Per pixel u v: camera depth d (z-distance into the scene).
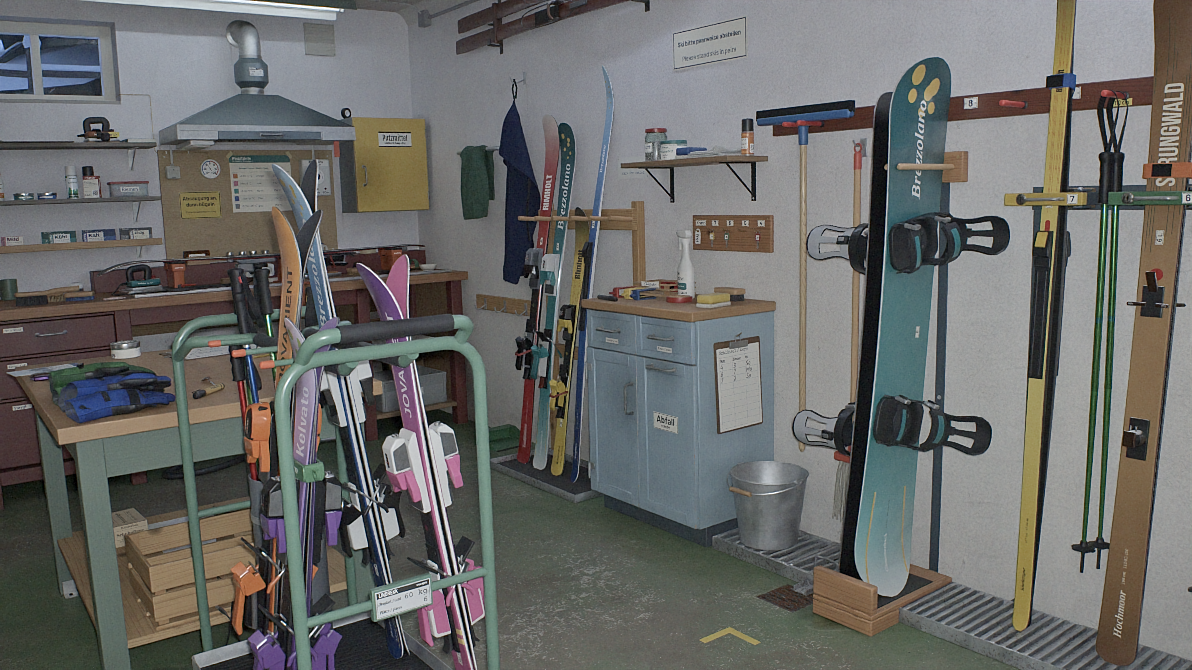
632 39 3.779
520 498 3.851
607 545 3.298
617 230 3.999
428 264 5.258
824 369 3.170
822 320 3.153
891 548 2.698
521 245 4.474
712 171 3.497
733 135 3.389
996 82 2.556
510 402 4.883
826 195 3.080
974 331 2.699
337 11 4.642
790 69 3.141
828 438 2.684
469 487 4.019
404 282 1.702
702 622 2.674
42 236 4.294
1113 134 2.212
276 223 1.786
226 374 2.668
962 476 2.783
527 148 4.402
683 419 3.190
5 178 4.218
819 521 3.261
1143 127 2.258
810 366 3.218
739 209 3.407
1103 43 2.311
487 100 4.736
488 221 4.860
